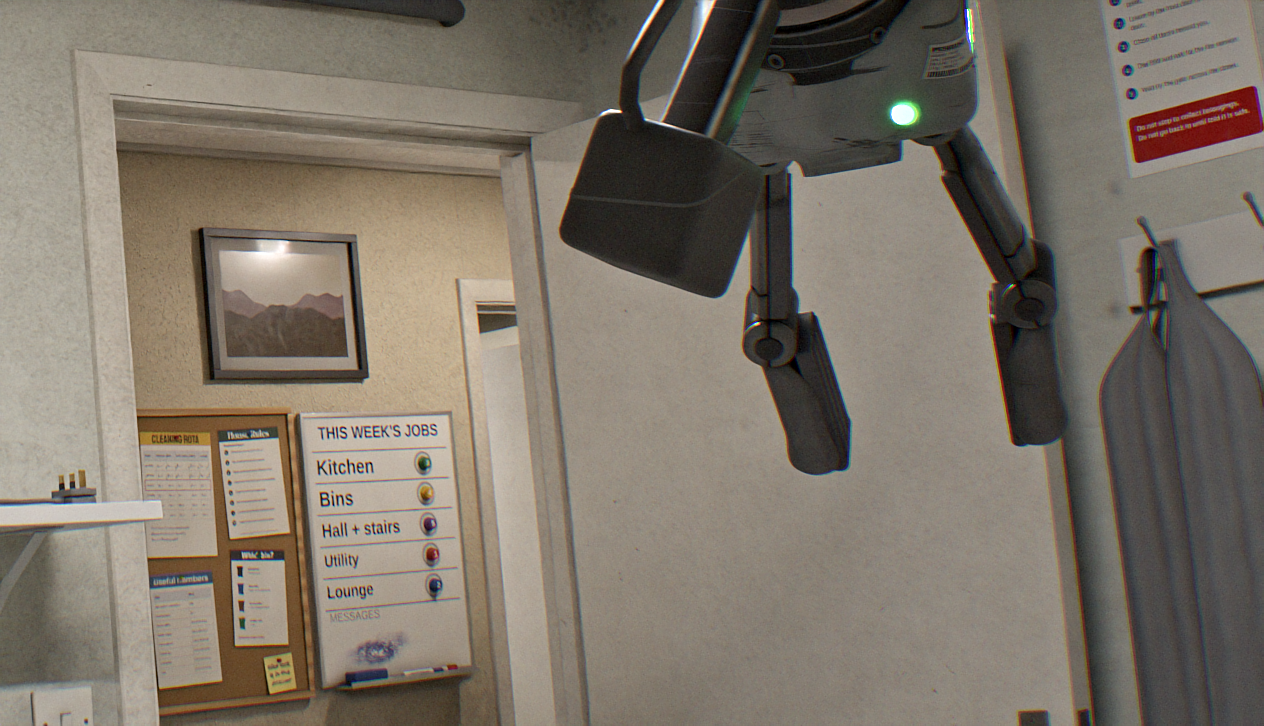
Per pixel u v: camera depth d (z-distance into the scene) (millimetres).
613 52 3413
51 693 2601
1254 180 2491
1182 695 2475
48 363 2727
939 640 2608
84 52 2858
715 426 2962
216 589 4644
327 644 4780
